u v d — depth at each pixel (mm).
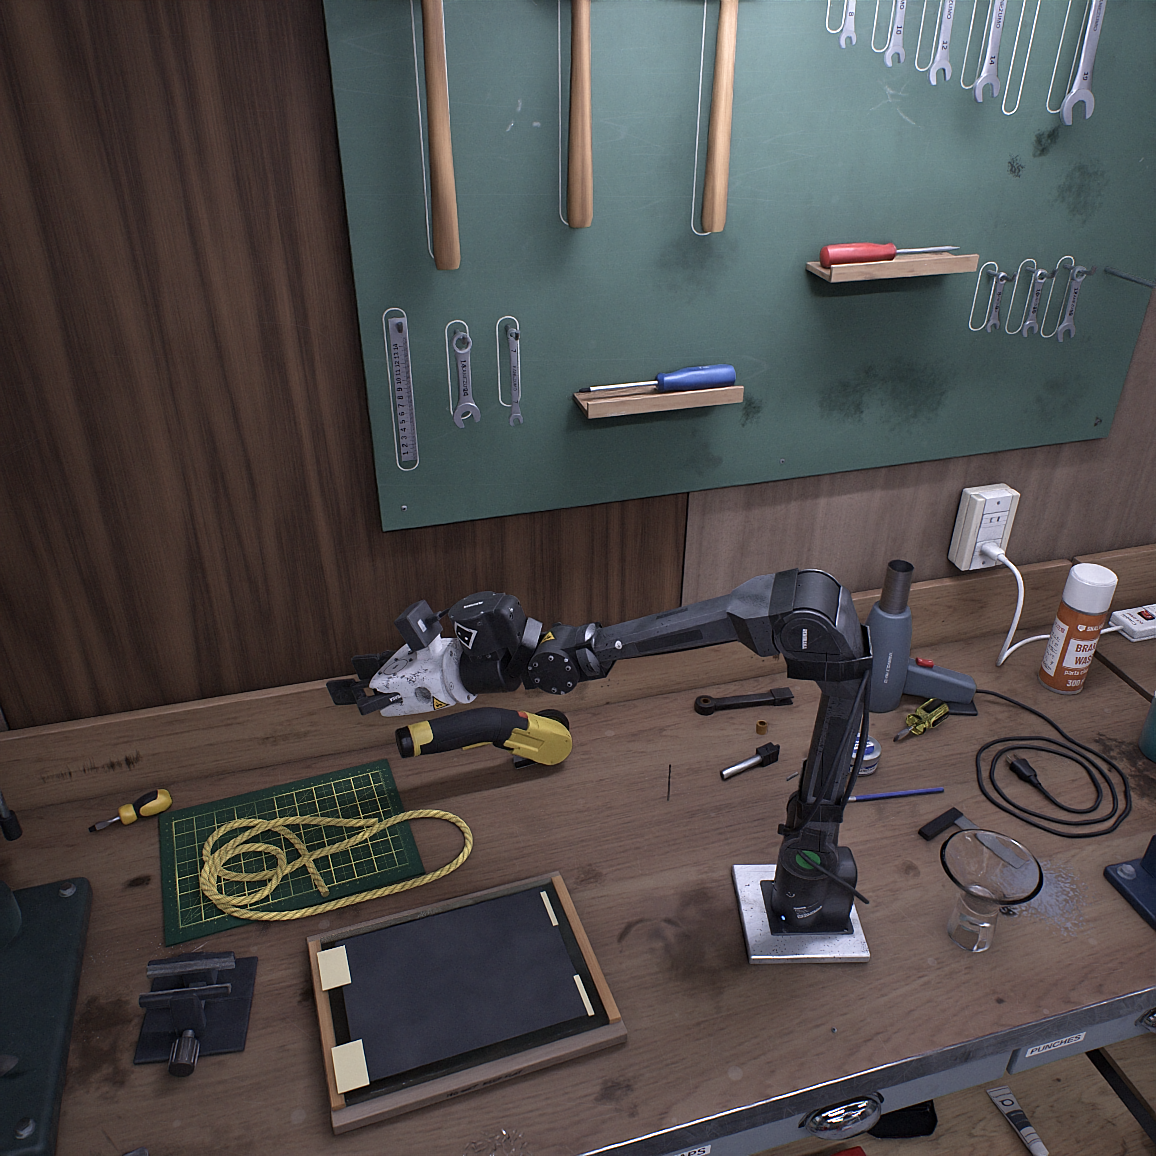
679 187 1160
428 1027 1032
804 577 988
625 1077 1019
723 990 1106
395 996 1063
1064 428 1511
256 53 989
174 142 1008
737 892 1206
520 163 1097
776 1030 1065
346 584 1317
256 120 1018
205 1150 954
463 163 1081
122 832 1297
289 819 1291
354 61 1003
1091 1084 1733
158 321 1089
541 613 1429
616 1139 966
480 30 1021
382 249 1102
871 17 1124
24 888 1176
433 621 1127
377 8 986
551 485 1311
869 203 1237
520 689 1461
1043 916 1194
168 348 1106
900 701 1536
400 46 1008
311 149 1046
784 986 1111
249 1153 952
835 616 951
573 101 1049
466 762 1413
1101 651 1651
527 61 1048
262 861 1252
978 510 1502
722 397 1241
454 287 1145
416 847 1274
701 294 1235
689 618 1004
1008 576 1629
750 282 1245
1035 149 1264
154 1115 983
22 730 1282
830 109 1164
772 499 1442
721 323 1263
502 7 1016
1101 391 1494
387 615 1359
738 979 1118
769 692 1532
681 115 1120
